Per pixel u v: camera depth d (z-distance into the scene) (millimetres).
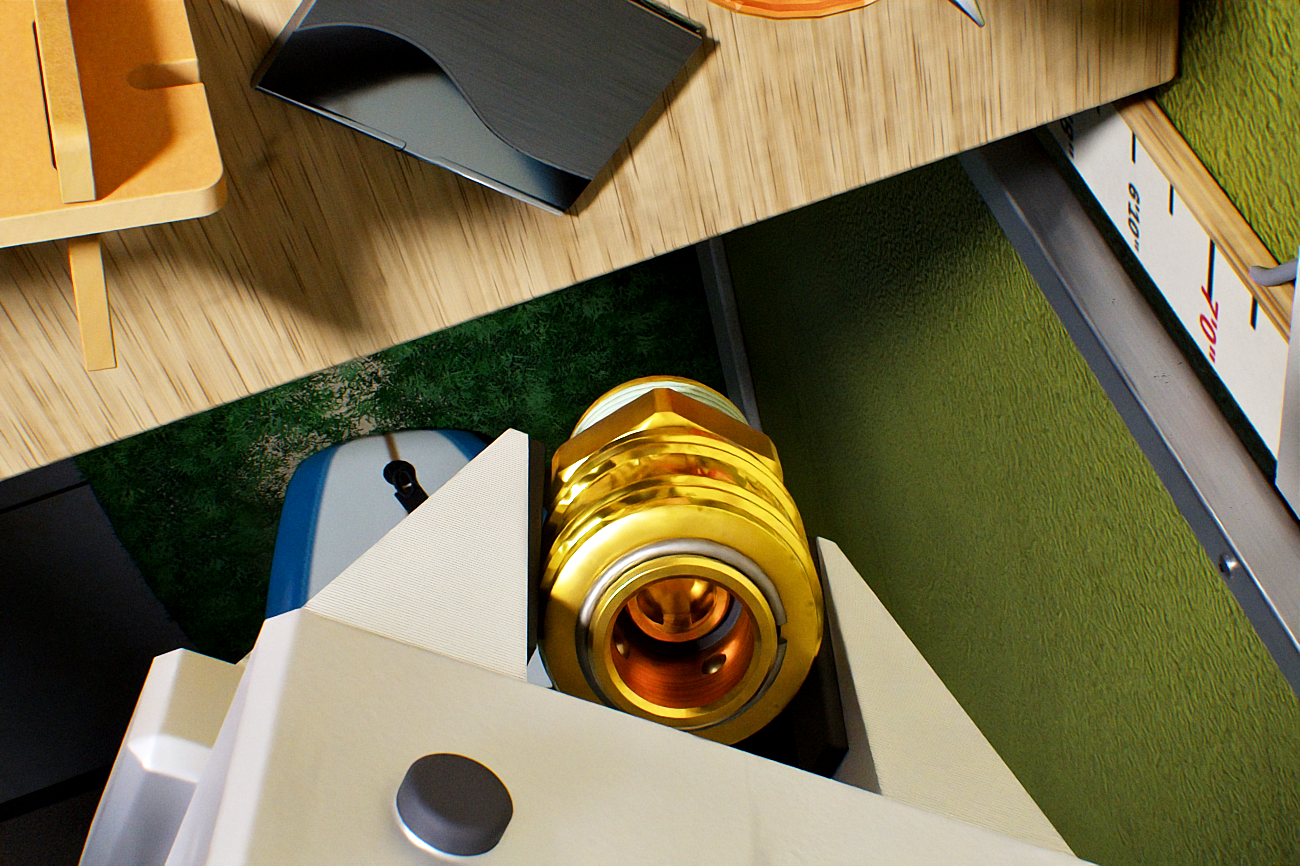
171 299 524
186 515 1876
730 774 117
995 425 963
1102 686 931
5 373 525
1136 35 560
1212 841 834
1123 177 624
